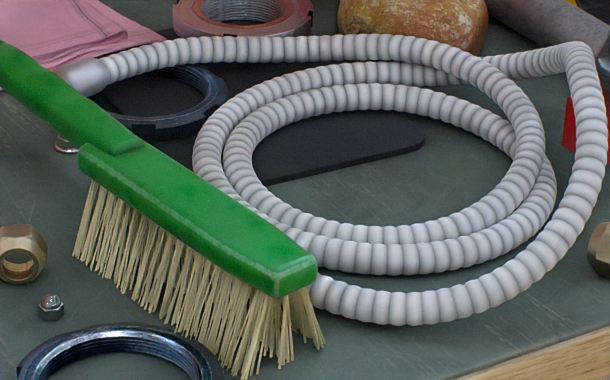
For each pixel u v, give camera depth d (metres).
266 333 0.813
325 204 0.950
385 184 0.972
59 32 1.116
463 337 0.839
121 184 0.849
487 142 1.020
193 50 1.054
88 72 1.006
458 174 0.984
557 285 0.883
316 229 0.897
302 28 1.099
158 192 0.834
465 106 1.021
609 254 0.877
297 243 0.885
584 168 0.858
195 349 0.802
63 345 0.803
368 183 0.972
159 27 1.153
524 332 0.844
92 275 0.879
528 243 0.919
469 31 1.085
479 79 1.020
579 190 0.851
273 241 0.798
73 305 0.854
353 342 0.832
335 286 0.840
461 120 1.020
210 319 0.846
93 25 1.120
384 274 0.888
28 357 0.795
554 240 0.840
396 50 1.055
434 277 0.886
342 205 0.949
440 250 0.881
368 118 1.033
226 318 0.812
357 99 1.031
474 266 0.897
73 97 0.898
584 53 0.923
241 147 0.962
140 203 0.839
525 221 0.909
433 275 0.888
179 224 0.817
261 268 0.781
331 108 1.029
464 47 1.086
